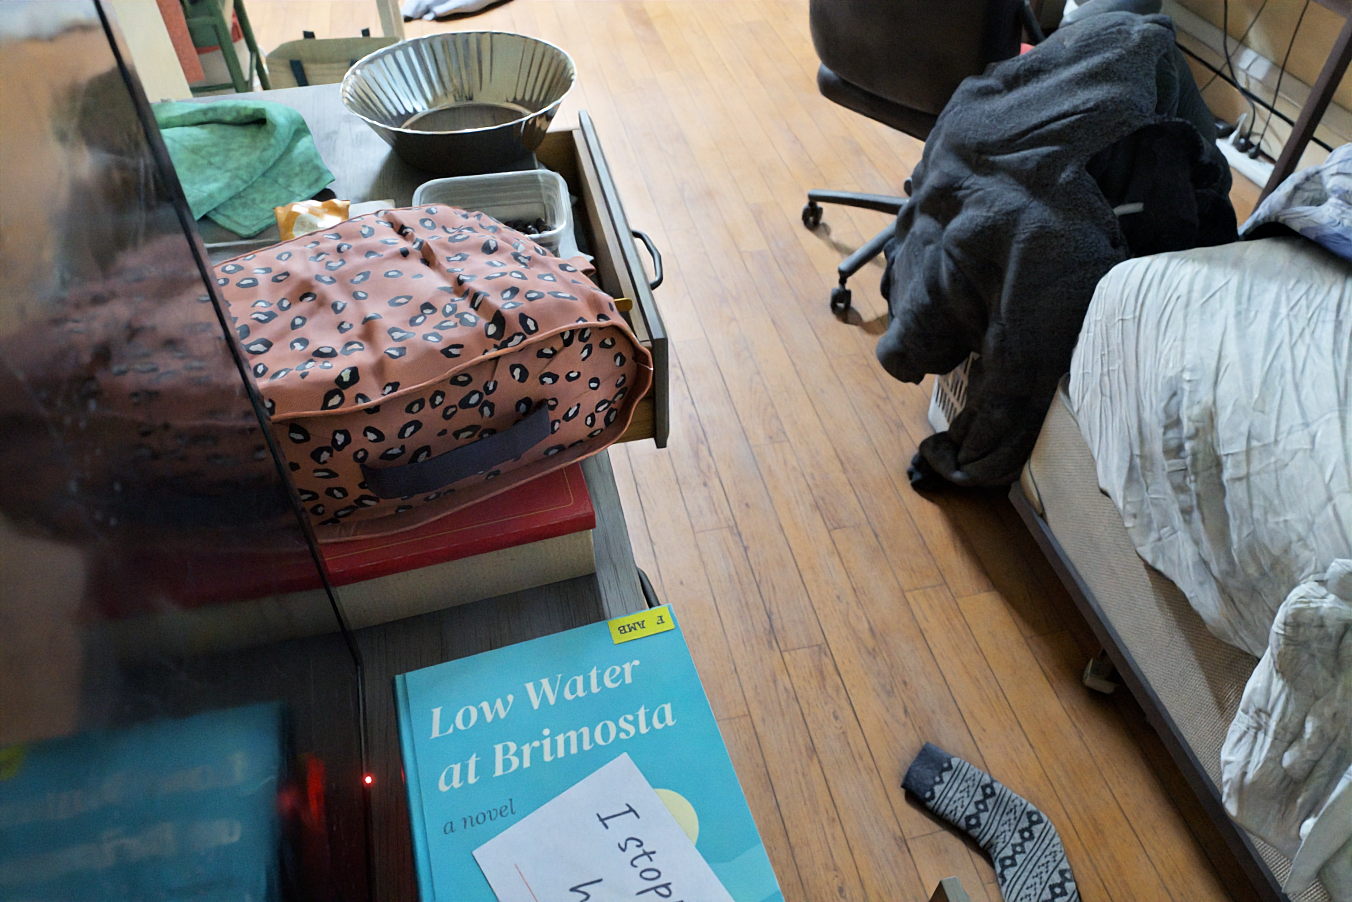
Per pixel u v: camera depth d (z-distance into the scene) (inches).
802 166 107.46
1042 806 55.39
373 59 45.38
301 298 24.05
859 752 57.84
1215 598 43.53
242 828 11.44
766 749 58.03
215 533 12.56
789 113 116.51
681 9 139.86
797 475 74.02
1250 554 40.76
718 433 77.37
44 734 7.11
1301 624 36.78
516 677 19.36
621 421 27.04
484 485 25.78
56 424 8.29
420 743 18.36
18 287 8.03
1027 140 54.54
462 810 17.42
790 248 95.97
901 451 75.76
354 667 21.80
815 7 76.06
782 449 76.03
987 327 62.40
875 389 80.96
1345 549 37.45
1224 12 107.56
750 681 61.34
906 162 107.89
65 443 8.40
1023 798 55.74
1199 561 44.39
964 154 59.92
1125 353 48.23
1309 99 79.31
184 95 59.60
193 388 12.76
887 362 70.16
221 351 14.67
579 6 141.00
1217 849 53.57
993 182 57.50
